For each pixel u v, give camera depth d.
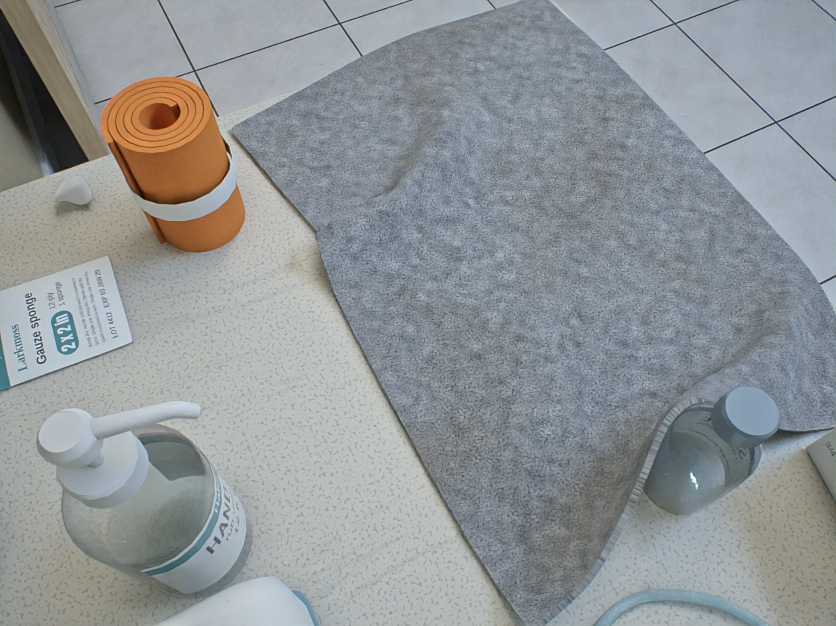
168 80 0.464
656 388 0.473
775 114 1.857
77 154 1.764
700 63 1.949
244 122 0.587
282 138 0.579
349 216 0.514
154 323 0.498
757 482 0.447
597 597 0.412
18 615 0.404
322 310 0.504
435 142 0.550
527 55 0.630
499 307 0.502
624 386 0.473
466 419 0.461
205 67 1.920
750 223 0.541
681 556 0.424
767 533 0.431
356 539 0.427
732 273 0.519
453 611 0.408
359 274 0.513
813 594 0.414
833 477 0.437
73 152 1.767
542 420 0.461
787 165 1.771
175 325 0.497
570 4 2.065
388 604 0.409
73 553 0.421
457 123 0.565
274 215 0.545
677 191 0.556
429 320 0.496
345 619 0.405
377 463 0.450
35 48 1.294
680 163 0.570
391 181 0.556
